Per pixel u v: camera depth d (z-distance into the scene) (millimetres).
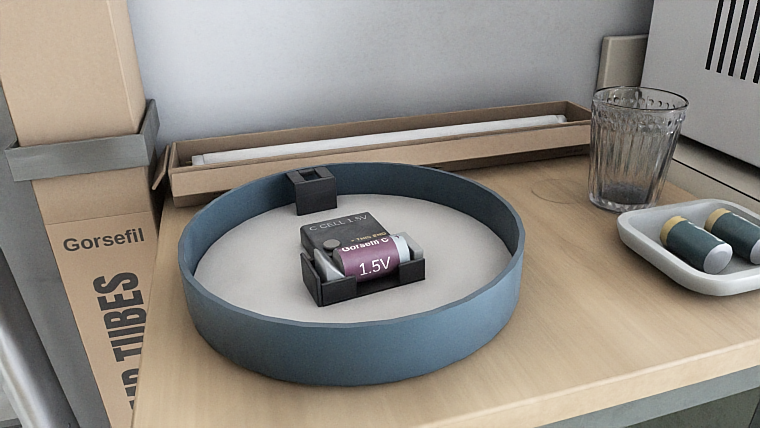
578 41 713
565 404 317
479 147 587
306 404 309
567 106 702
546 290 402
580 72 732
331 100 658
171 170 523
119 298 565
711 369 343
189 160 605
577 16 698
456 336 319
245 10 591
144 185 525
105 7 454
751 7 541
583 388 317
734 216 433
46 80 464
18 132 475
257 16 597
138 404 311
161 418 301
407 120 655
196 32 587
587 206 522
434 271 397
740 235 418
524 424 314
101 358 588
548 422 320
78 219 521
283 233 453
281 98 641
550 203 530
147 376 331
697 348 341
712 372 345
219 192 545
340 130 638
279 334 303
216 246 436
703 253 400
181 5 572
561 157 637
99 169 494
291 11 604
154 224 544
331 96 656
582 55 723
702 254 400
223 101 625
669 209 465
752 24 543
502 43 686
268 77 627
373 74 659
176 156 582
